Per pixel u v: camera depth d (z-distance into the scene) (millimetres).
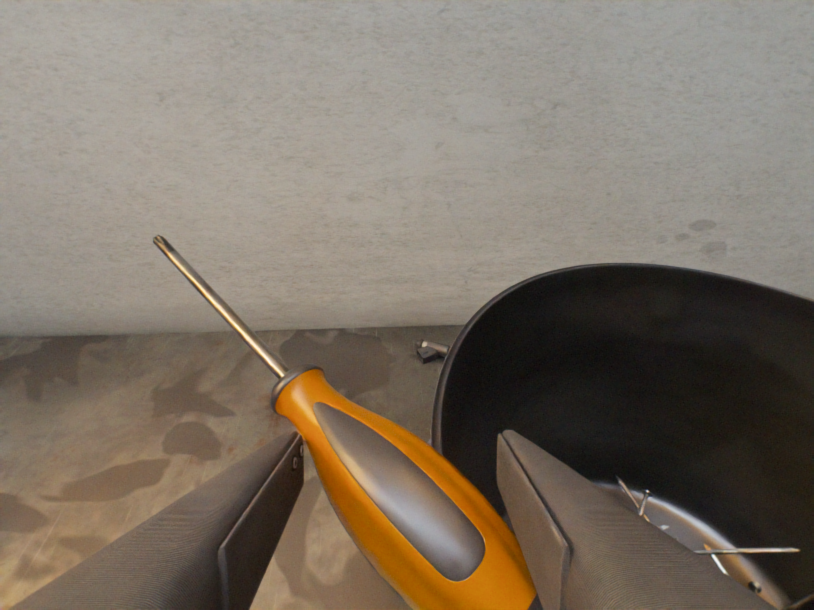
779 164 552
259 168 499
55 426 473
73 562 363
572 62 464
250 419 489
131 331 613
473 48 448
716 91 494
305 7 416
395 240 567
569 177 537
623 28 449
